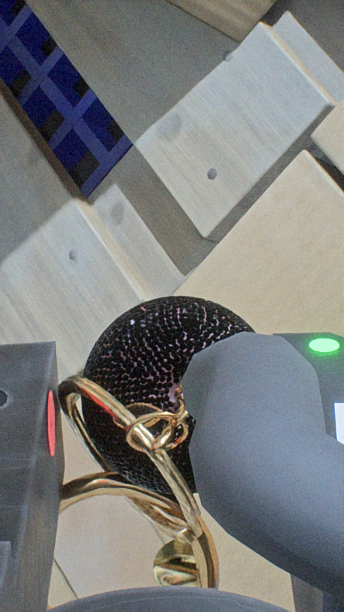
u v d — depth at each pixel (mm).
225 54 748
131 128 779
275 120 723
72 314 782
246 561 540
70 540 590
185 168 752
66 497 244
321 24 738
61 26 823
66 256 791
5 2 1070
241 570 541
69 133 983
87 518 587
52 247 799
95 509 585
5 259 819
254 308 557
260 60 735
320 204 547
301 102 715
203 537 244
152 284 775
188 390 67
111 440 228
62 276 791
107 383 227
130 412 219
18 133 829
